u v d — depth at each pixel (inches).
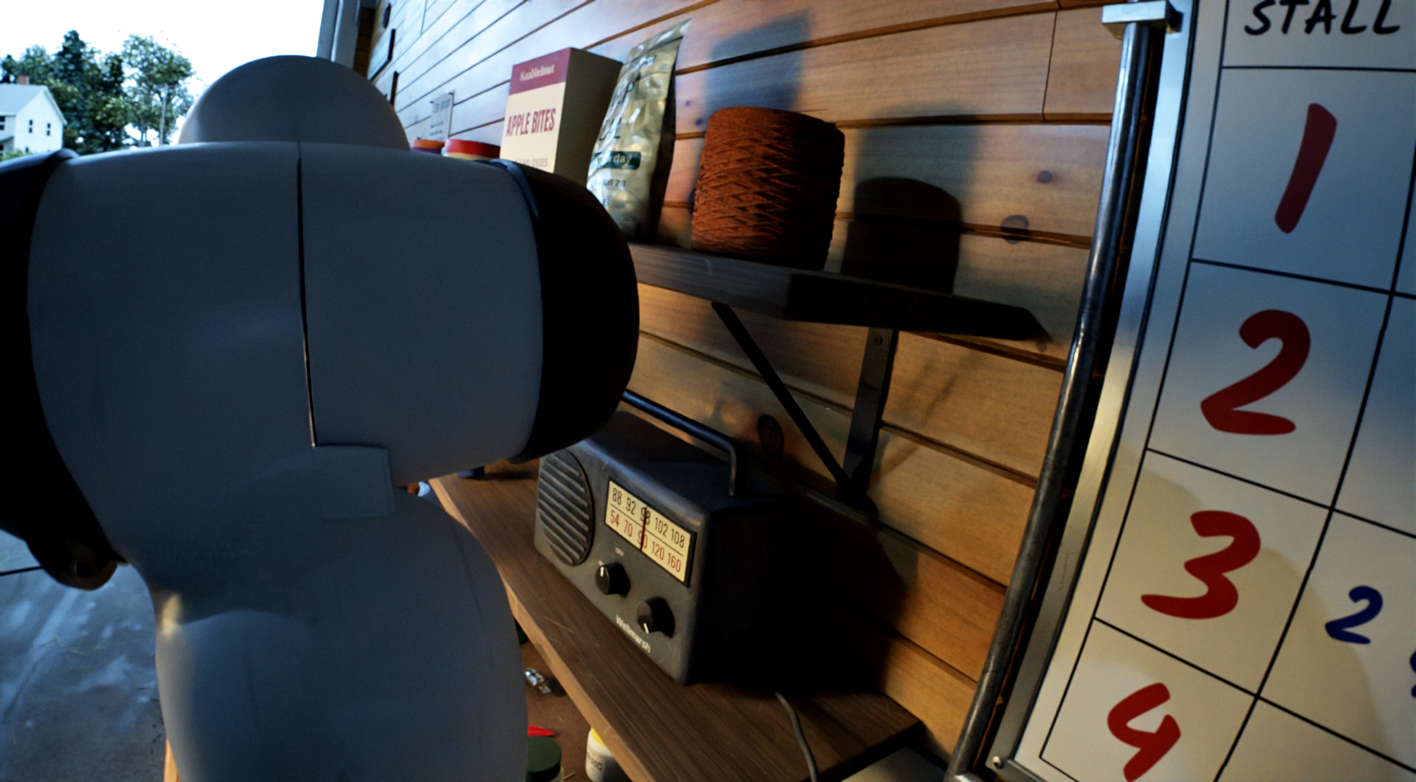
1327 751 11.20
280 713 4.63
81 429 4.66
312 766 4.69
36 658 66.02
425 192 6.69
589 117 30.29
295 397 5.75
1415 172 10.15
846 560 23.59
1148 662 14.67
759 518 20.34
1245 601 12.95
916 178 21.03
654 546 20.74
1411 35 9.87
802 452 25.40
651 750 17.80
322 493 5.92
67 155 5.35
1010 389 18.52
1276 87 12.20
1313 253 11.88
